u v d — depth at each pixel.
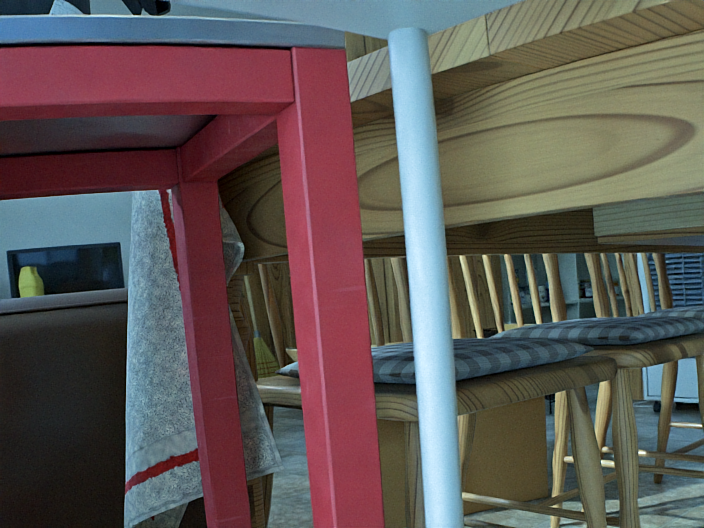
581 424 1.085
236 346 0.817
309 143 0.467
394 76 0.404
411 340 1.331
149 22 0.416
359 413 0.504
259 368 4.389
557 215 1.357
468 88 0.586
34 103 0.398
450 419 0.431
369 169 0.696
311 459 0.525
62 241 3.822
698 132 0.461
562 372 0.967
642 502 1.922
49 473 1.034
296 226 0.490
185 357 0.827
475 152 0.602
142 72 0.420
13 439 0.995
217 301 0.749
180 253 0.750
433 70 0.538
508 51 0.491
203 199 0.730
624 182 0.509
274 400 1.051
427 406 0.431
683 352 1.229
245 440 0.837
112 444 1.084
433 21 0.386
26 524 1.016
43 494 1.030
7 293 3.664
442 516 0.439
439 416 0.429
